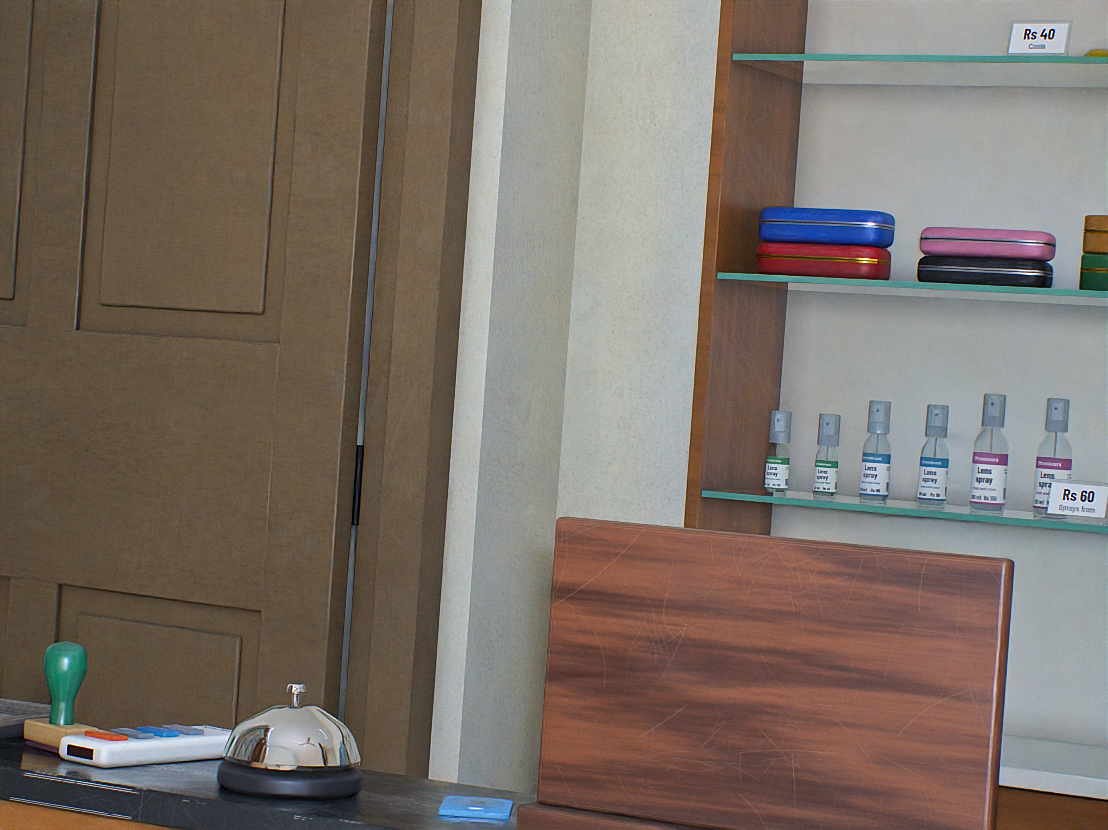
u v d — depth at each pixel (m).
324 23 3.477
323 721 1.611
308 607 3.466
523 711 3.606
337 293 3.454
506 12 3.448
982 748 1.417
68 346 3.711
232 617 3.549
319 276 3.471
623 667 1.511
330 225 3.463
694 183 3.568
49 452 3.725
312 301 3.476
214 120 3.581
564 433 3.647
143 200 3.646
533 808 1.521
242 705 3.535
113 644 3.655
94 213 3.703
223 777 1.606
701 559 1.491
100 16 3.706
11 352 3.770
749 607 1.477
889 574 1.442
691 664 1.492
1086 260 3.149
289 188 3.515
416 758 3.446
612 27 3.626
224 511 3.549
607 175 3.625
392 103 3.465
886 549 1.444
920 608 1.433
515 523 3.550
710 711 1.486
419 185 3.431
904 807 1.435
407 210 3.439
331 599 3.450
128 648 3.640
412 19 3.454
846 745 1.451
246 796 1.589
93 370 3.684
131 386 3.645
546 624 3.647
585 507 3.631
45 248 3.740
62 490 3.710
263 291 3.529
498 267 3.463
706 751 1.487
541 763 1.533
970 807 1.419
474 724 3.489
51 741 1.704
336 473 3.447
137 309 3.655
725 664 1.483
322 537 3.457
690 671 1.492
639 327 3.600
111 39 3.695
